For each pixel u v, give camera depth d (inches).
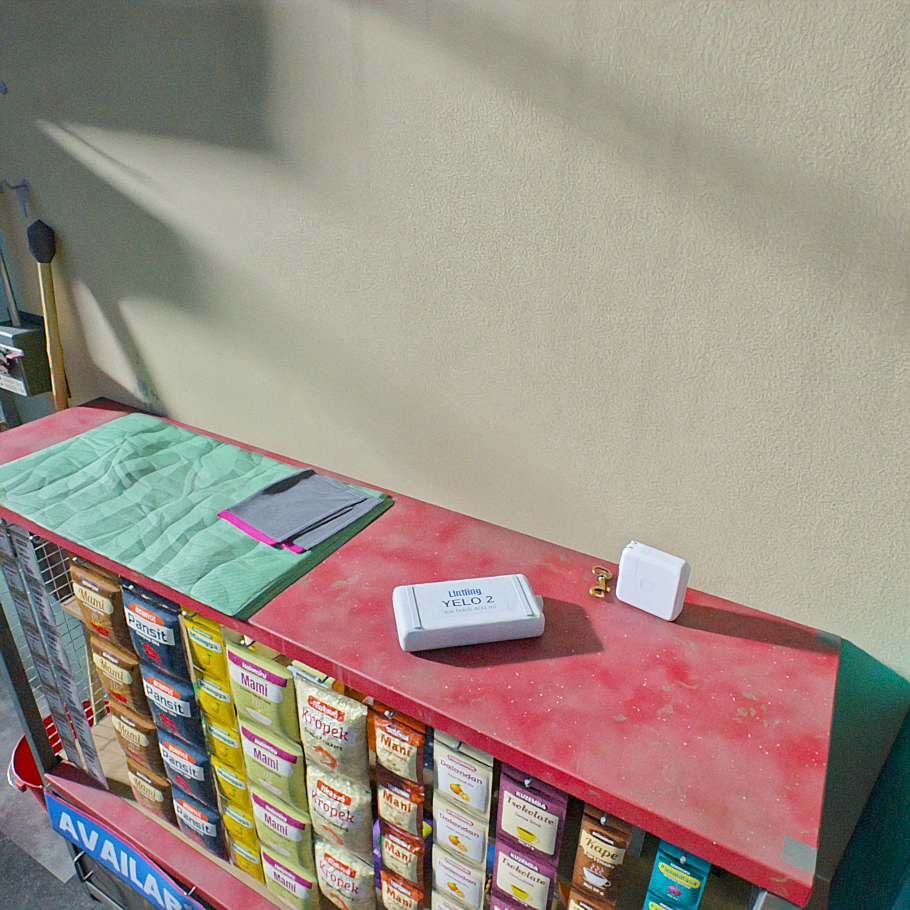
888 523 30.08
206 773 46.23
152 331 49.96
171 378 51.01
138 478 44.09
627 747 27.09
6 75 46.95
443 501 42.45
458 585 33.72
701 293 30.18
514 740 27.25
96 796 57.49
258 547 38.06
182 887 54.12
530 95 30.48
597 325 33.11
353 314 40.20
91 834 57.50
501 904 35.15
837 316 27.93
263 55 36.39
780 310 28.89
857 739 34.88
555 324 34.17
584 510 37.61
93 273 50.71
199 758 45.92
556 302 33.69
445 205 34.59
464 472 40.72
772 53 25.61
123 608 43.11
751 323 29.65
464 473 40.75
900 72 24.04
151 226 45.71
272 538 38.56
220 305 45.41
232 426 49.69
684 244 29.74
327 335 41.83
